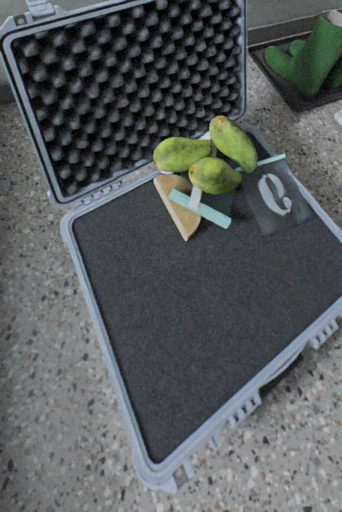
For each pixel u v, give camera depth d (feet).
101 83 2.173
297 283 2.084
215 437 1.586
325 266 2.163
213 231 2.265
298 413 2.026
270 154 2.699
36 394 2.000
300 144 3.392
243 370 1.778
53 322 2.245
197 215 2.241
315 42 3.346
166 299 1.974
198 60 2.452
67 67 1.907
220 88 2.658
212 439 1.585
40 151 2.031
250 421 1.987
